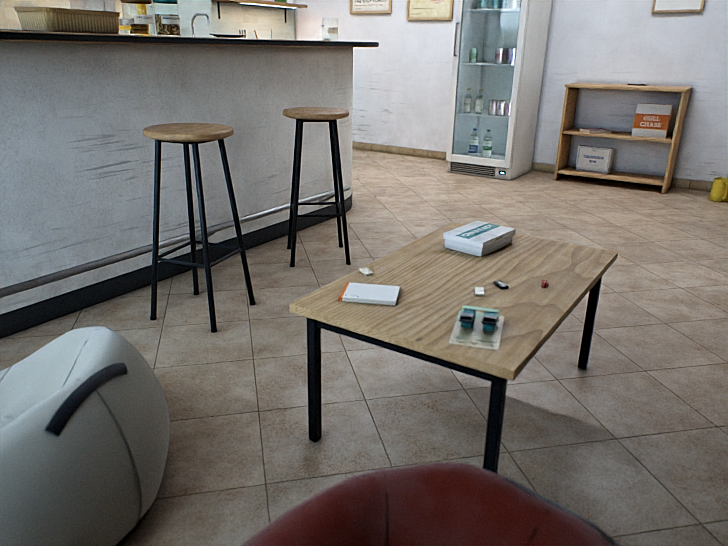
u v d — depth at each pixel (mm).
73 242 2426
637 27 4738
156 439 1416
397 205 4232
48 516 1139
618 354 2236
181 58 2673
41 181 2270
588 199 4492
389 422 1805
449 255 1943
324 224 3756
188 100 2749
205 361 2128
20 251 2260
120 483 1274
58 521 1154
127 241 2633
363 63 6116
